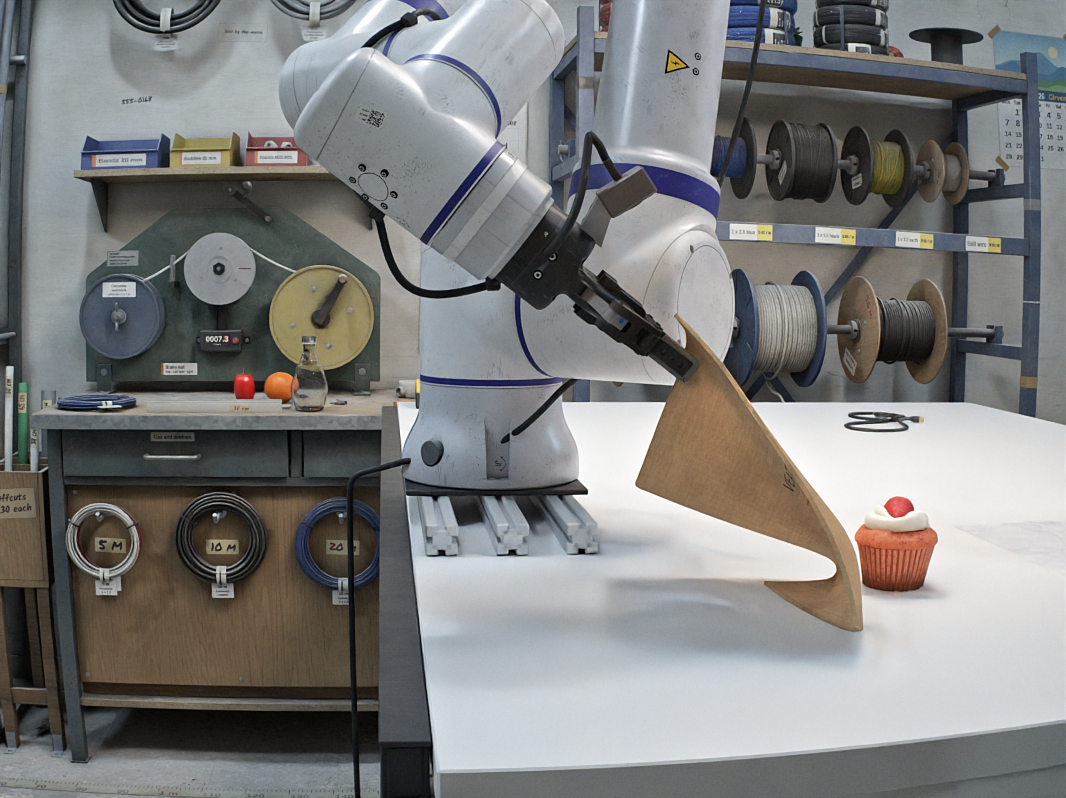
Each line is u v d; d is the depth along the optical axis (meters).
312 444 2.603
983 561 1.078
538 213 0.912
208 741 2.822
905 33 3.226
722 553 1.131
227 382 3.087
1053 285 3.364
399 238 3.107
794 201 3.232
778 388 3.237
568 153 2.866
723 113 3.182
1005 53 3.271
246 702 2.672
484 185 0.893
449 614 0.915
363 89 0.878
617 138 1.203
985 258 3.324
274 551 2.657
